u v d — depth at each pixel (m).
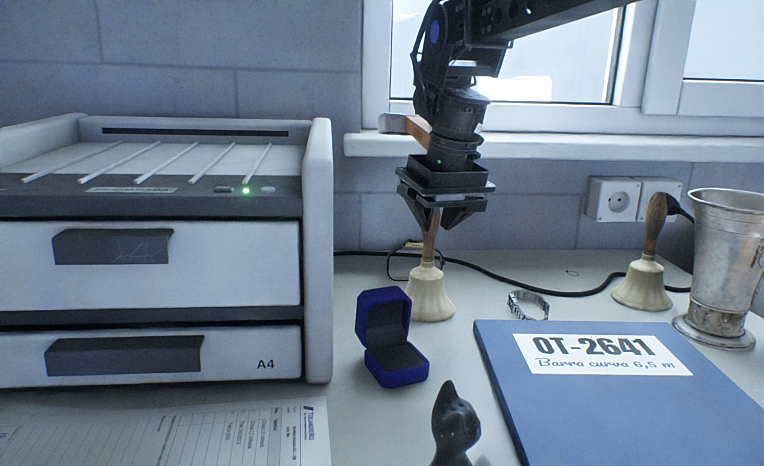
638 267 0.760
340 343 0.637
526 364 0.577
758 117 1.005
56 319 0.503
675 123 1.011
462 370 0.590
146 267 0.486
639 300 0.754
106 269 0.482
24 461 0.434
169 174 0.564
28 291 0.480
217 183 0.528
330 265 0.507
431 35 0.584
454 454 0.355
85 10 0.814
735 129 1.026
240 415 0.498
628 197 0.933
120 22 0.823
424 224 0.666
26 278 0.477
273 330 0.518
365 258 0.914
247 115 0.880
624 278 0.791
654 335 0.649
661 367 0.579
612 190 0.923
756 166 0.993
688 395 0.531
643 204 0.936
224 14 0.834
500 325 0.662
